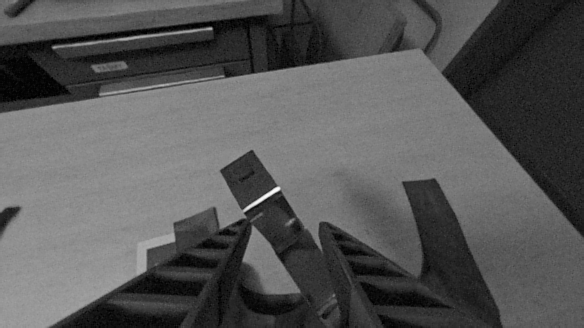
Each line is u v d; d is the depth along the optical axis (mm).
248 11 432
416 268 237
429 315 58
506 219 265
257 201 95
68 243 240
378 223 259
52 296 217
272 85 363
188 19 417
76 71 487
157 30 439
